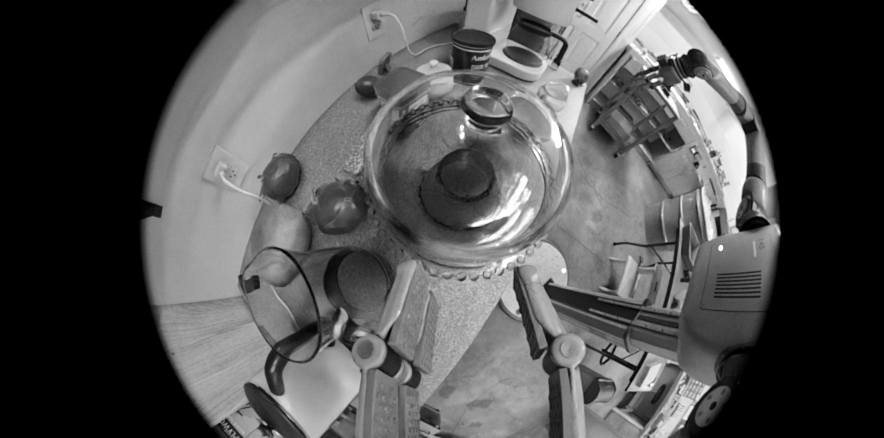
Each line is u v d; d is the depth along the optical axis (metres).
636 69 0.764
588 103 1.634
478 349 1.131
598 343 1.207
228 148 0.130
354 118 0.338
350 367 0.212
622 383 1.144
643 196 1.517
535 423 1.026
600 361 1.163
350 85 0.352
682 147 0.934
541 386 1.109
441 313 0.299
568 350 0.050
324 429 0.091
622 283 1.070
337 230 0.244
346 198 0.229
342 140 0.327
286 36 0.096
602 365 1.144
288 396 0.083
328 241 0.296
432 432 0.768
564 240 1.308
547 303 0.072
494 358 1.128
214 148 0.094
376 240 0.306
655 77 0.170
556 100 0.327
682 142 0.921
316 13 0.102
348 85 0.346
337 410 0.133
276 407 0.056
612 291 1.154
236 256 0.231
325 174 0.313
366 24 0.222
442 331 0.294
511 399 1.072
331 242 0.296
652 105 1.124
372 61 0.348
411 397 0.057
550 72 0.429
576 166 1.429
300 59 0.169
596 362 1.175
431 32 0.418
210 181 0.110
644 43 1.006
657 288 0.858
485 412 1.034
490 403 1.055
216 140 0.092
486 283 0.313
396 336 0.057
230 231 0.200
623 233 1.392
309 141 0.320
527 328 0.073
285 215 0.210
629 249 1.378
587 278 1.284
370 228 0.308
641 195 1.513
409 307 0.071
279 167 0.228
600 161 1.484
